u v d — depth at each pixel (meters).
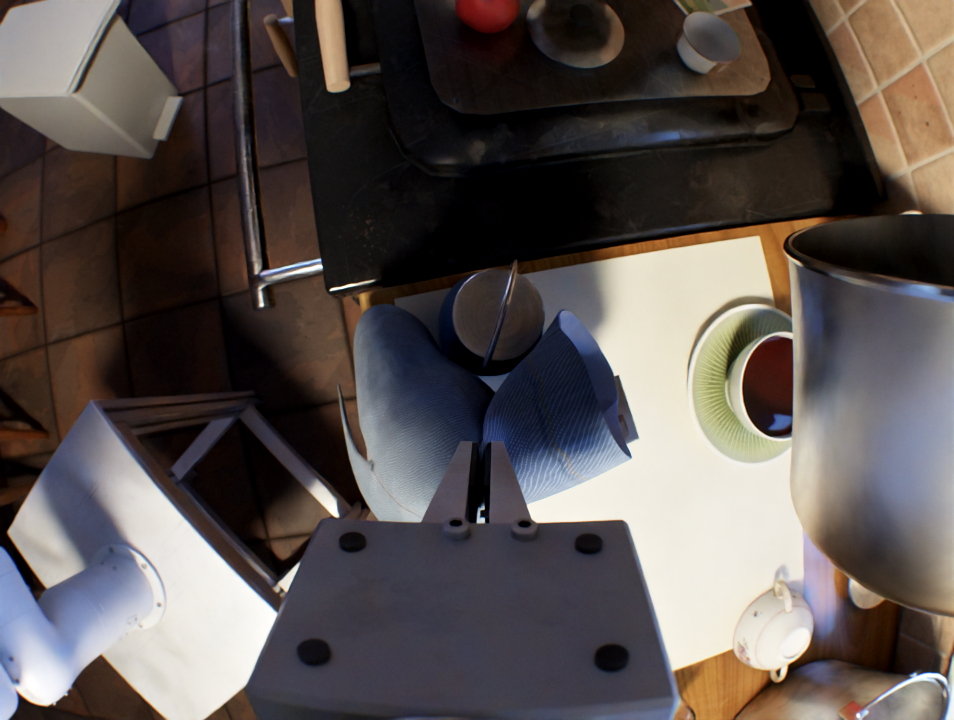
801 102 0.555
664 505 0.552
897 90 0.462
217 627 0.655
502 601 0.108
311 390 1.436
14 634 0.355
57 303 1.413
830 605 0.558
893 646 0.559
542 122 0.516
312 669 0.089
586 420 0.231
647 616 0.100
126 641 0.646
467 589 0.112
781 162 0.579
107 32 0.979
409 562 0.121
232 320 1.435
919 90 0.424
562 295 0.558
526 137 0.519
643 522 0.551
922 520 0.101
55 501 0.651
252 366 1.432
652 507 0.552
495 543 0.127
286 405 1.432
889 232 0.197
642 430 0.555
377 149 0.560
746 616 0.541
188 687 0.647
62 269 1.419
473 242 0.559
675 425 0.556
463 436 0.247
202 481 1.412
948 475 0.093
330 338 1.444
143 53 1.178
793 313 0.159
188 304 1.434
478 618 0.103
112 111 1.147
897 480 0.108
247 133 0.590
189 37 1.466
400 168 0.560
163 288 1.431
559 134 0.521
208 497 1.411
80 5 0.905
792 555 0.556
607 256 0.564
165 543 0.658
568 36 0.504
